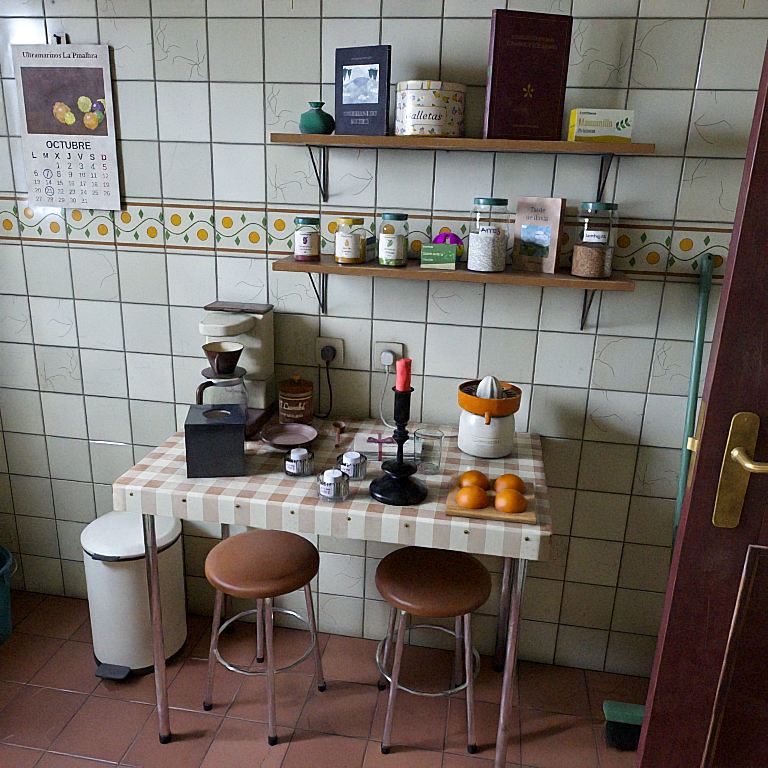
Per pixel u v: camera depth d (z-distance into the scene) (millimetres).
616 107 1641
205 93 1792
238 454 1565
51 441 2188
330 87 1736
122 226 1938
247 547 1835
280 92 1760
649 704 1257
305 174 1810
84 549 1934
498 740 1611
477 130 1708
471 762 1760
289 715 1890
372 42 1689
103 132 1856
